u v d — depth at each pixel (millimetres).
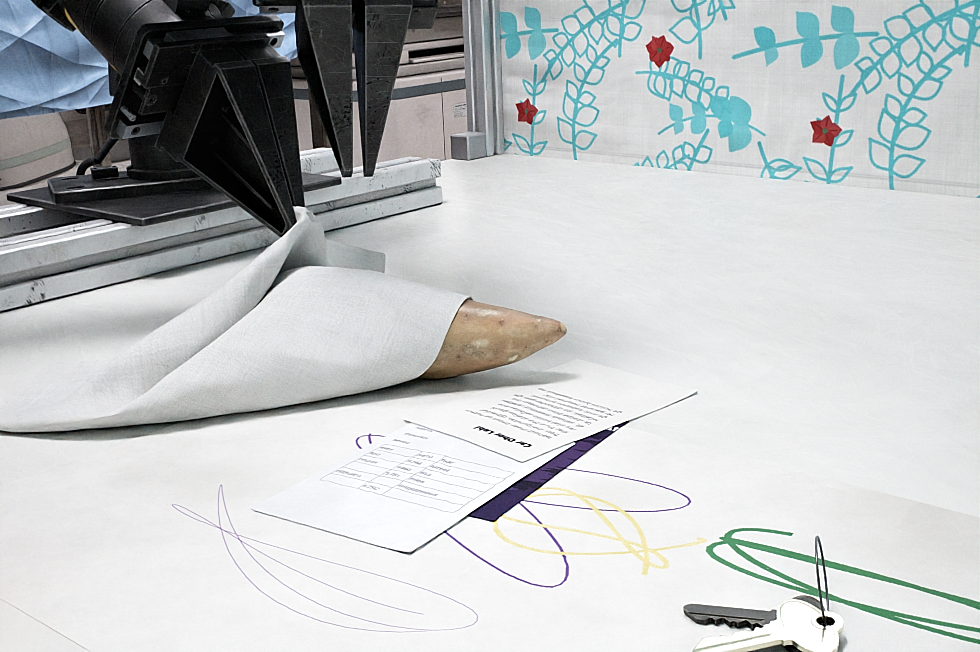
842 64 1122
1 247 838
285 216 690
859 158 1133
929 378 640
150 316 810
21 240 861
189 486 543
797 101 1159
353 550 479
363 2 646
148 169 979
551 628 418
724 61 1199
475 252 948
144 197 965
